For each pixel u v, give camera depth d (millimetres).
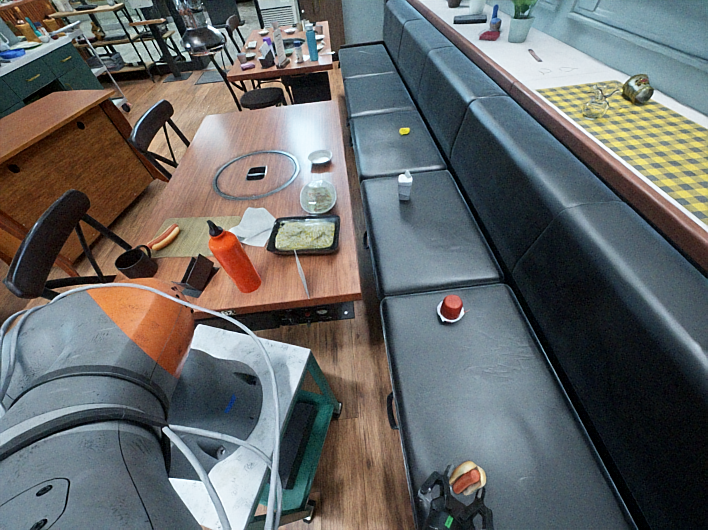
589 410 806
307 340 1566
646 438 656
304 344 1553
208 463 603
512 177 1100
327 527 1080
